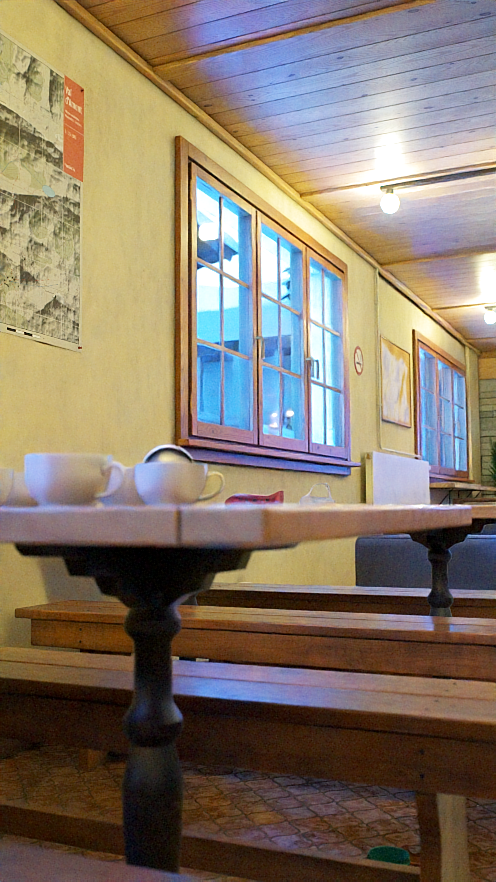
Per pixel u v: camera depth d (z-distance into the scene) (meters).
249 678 1.507
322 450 5.141
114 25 3.210
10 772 2.477
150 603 1.079
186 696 1.379
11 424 2.714
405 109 3.911
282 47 3.332
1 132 2.717
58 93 2.993
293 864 1.418
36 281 2.846
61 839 1.606
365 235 5.731
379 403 6.301
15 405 2.735
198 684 1.459
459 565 4.346
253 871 1.446
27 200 2.821
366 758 1.256
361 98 3.804
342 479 5.559
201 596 3.226
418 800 1.241
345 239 5.699
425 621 2.240
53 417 2.906
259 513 0.640
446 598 2.525
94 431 3.117
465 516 1.276
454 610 2.837
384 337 6.619
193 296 3.759
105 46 3.274
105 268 3.220
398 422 6.886
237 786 2.337
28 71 2.848
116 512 0.693
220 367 4.032
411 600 2.895
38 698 1.500
